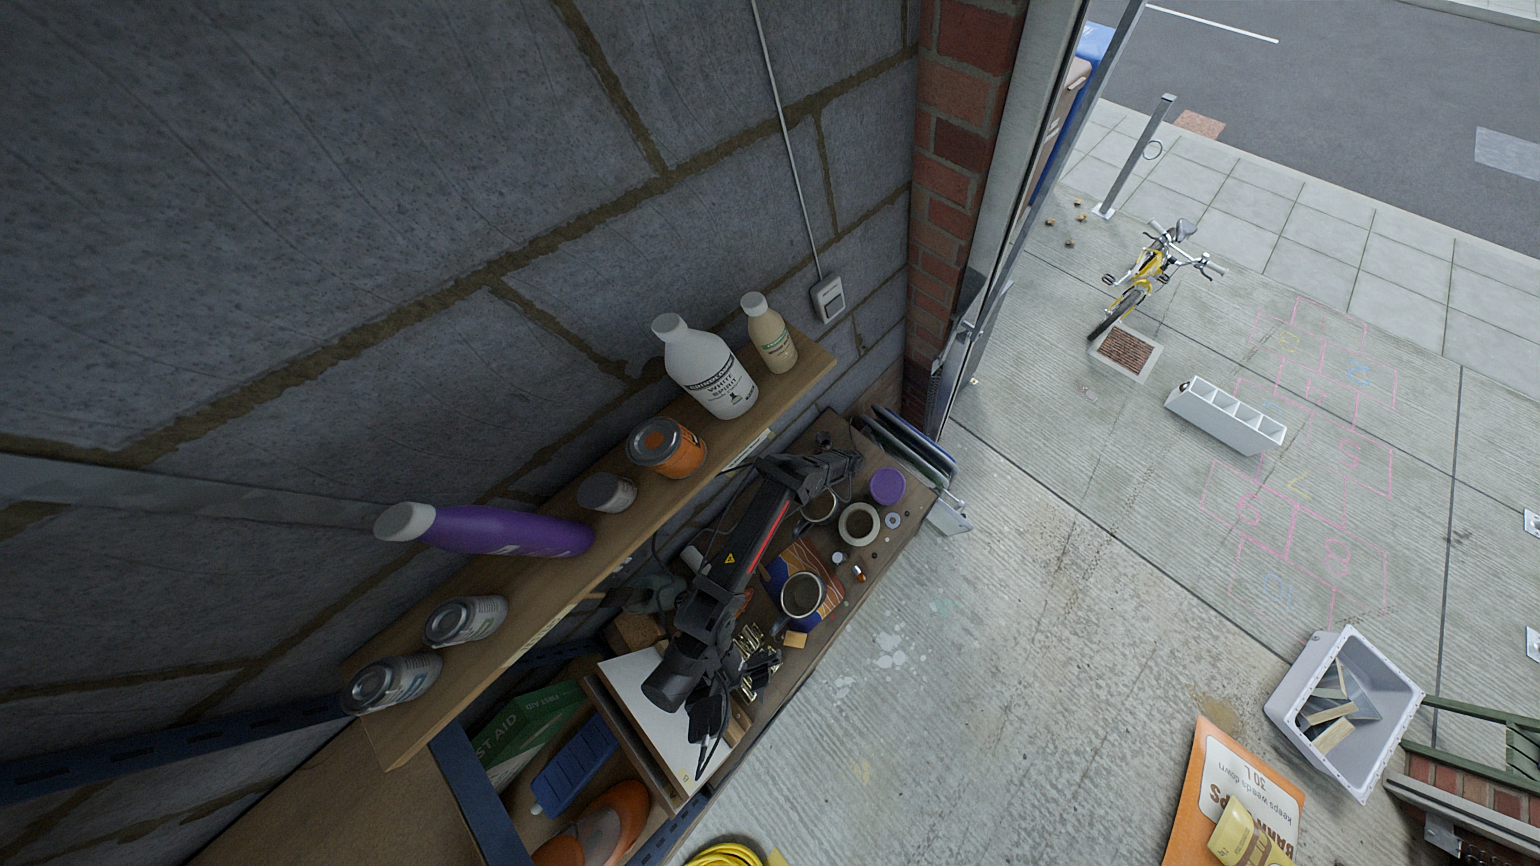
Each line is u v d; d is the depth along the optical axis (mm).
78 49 177
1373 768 1322
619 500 504
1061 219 2954
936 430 1832
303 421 303
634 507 528
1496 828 1150
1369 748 1374
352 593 405
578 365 454
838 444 1063
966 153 659
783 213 566
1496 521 1902
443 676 432
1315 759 1387
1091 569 1744
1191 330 2448
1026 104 568
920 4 541
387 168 264
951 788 1377
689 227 463
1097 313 2497
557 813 681
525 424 445
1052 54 505
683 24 346
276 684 398
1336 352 2393
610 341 469
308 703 425
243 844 432
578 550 485
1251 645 1617
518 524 404
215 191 222
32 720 283
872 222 759
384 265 289
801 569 904
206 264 233
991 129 607
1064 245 2810
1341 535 1848
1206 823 1273
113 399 234
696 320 555
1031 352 2330
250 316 256
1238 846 1192
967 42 536
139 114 195
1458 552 1824
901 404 1821
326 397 306
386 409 339
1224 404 2038
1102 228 2915
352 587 401
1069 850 1310
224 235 232
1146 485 1943
